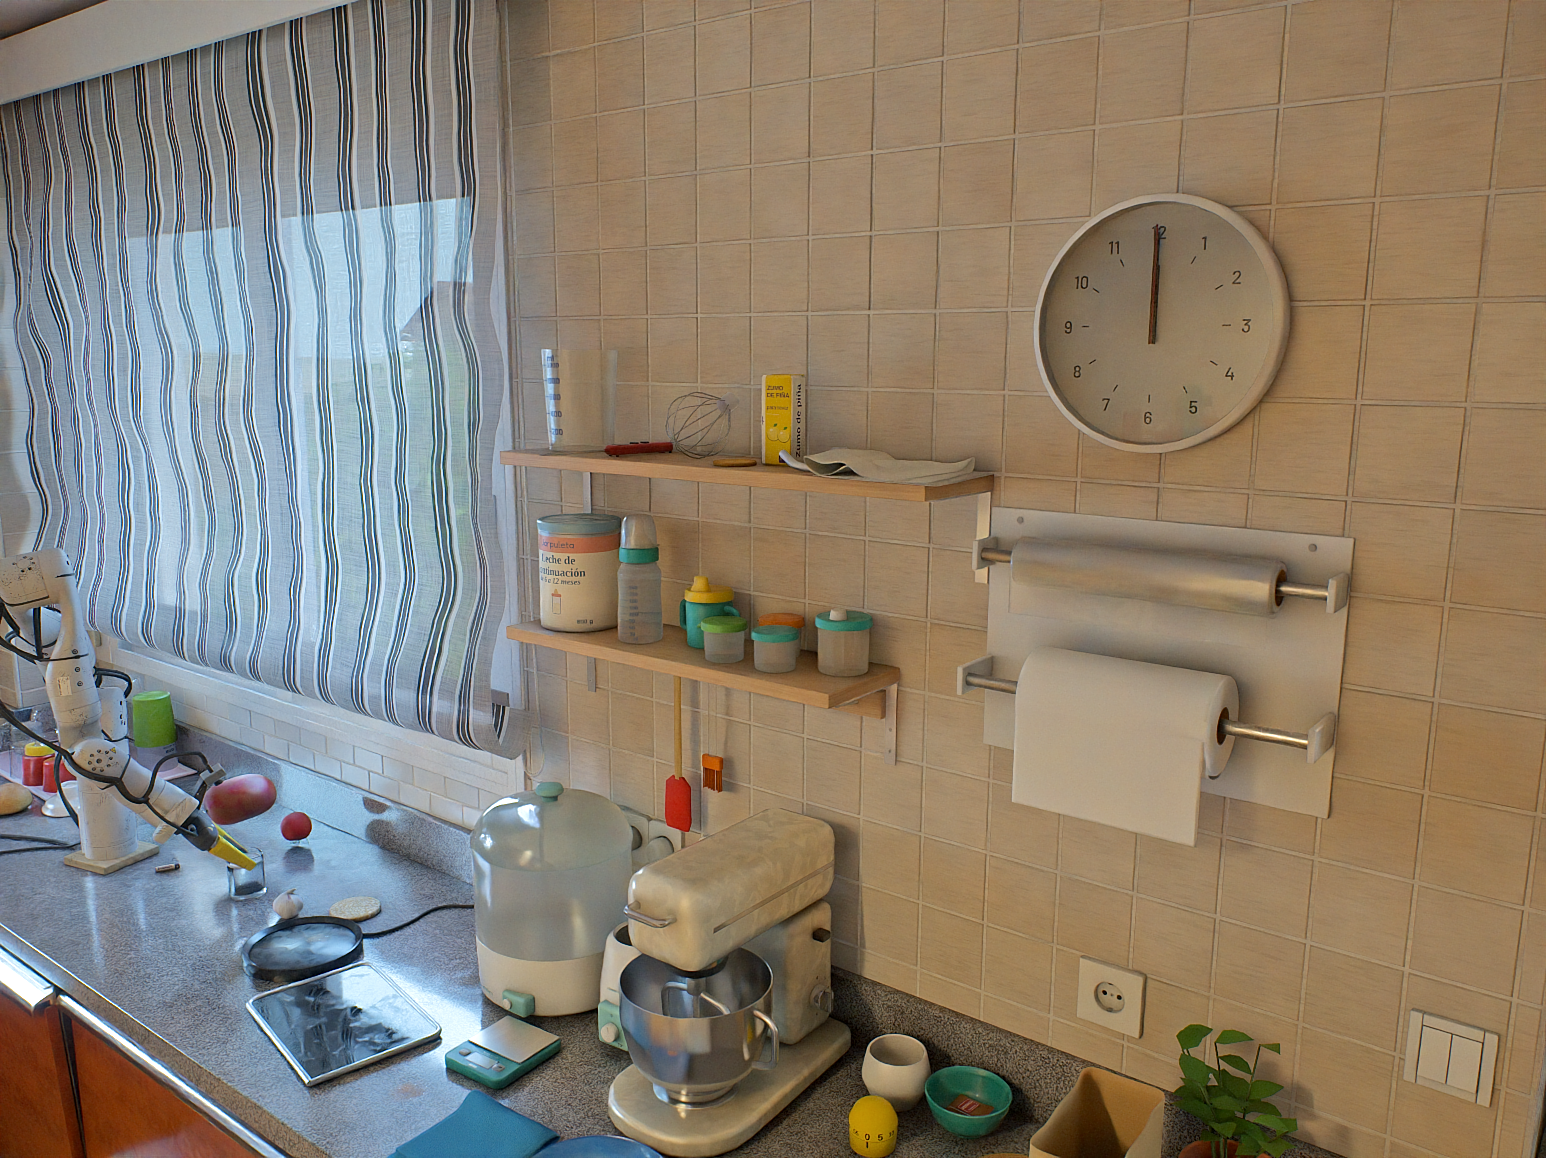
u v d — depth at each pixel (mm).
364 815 2470
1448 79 1156
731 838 1620
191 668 2955
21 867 2346
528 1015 1795
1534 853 1208
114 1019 1864
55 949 2026
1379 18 1184
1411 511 1229
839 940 1775
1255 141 1269
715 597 1710
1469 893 1249
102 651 3148
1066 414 1401
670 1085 1511
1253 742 1355
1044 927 1560
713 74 1686
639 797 1990
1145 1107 1298
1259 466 1314
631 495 1902
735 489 1770
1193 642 1380
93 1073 2002
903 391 1575
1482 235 1158
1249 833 1379
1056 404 1408
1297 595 1263
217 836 2125
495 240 2003
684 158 1740
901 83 1511
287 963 1951
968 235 1485
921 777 1643
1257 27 1252
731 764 1854
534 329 1982
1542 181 1123
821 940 1662
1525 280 1142
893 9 1503
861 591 1659
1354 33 1199
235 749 2760
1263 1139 1288
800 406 1591
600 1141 1512
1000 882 1590
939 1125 1575
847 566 1668
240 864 2175
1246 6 1257
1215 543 1349
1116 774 1334
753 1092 1583
